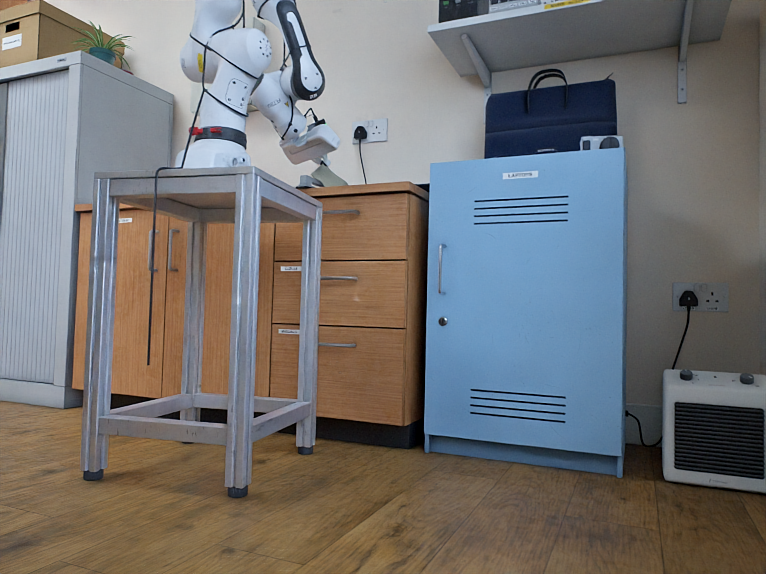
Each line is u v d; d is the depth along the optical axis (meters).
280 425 1.342
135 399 2.033
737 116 1.707
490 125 1.865
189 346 1.630
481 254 1.533
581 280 1.428
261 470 1.369
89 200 2.183
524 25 1.673
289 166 2.333
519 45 1.798
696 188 1.741
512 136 1.830
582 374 1.417
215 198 1.479
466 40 1.745
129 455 1.473
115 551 0.900
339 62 2.263
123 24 2.751
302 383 1.534
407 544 0.957
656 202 1.783
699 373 1.397
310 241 1.555
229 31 1.394
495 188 1.527
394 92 2.161
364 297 1.632
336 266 1.673
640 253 1.795
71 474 1.297
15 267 2.269
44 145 2.233
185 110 2.569
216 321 1.838
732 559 0.932
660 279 1.768
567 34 1.720
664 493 1.273
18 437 1.636
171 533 0.977
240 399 1.172
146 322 1.956
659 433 1.733
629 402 1.786
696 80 1.755
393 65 2.168
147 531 0.983
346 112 2.239
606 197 1.415
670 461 1.352
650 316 1.775
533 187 1.487
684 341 1.734
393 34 2.174
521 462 1.499
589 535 1.018
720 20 1.616
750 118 1.693
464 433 1.528
